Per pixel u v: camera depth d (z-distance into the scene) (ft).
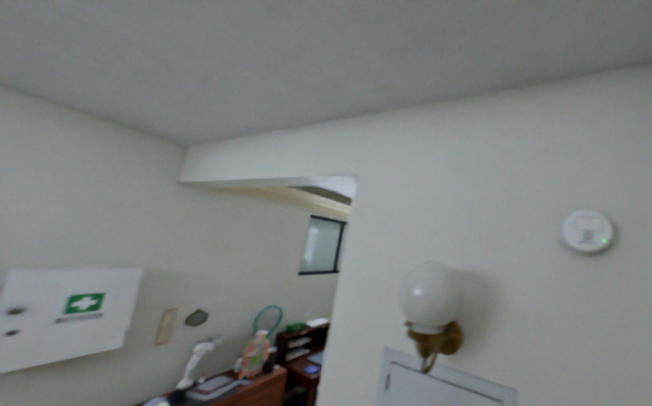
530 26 1.504
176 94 2.777
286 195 6.405
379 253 2.324
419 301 1.351
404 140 2.462
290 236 6.752
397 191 2.376
